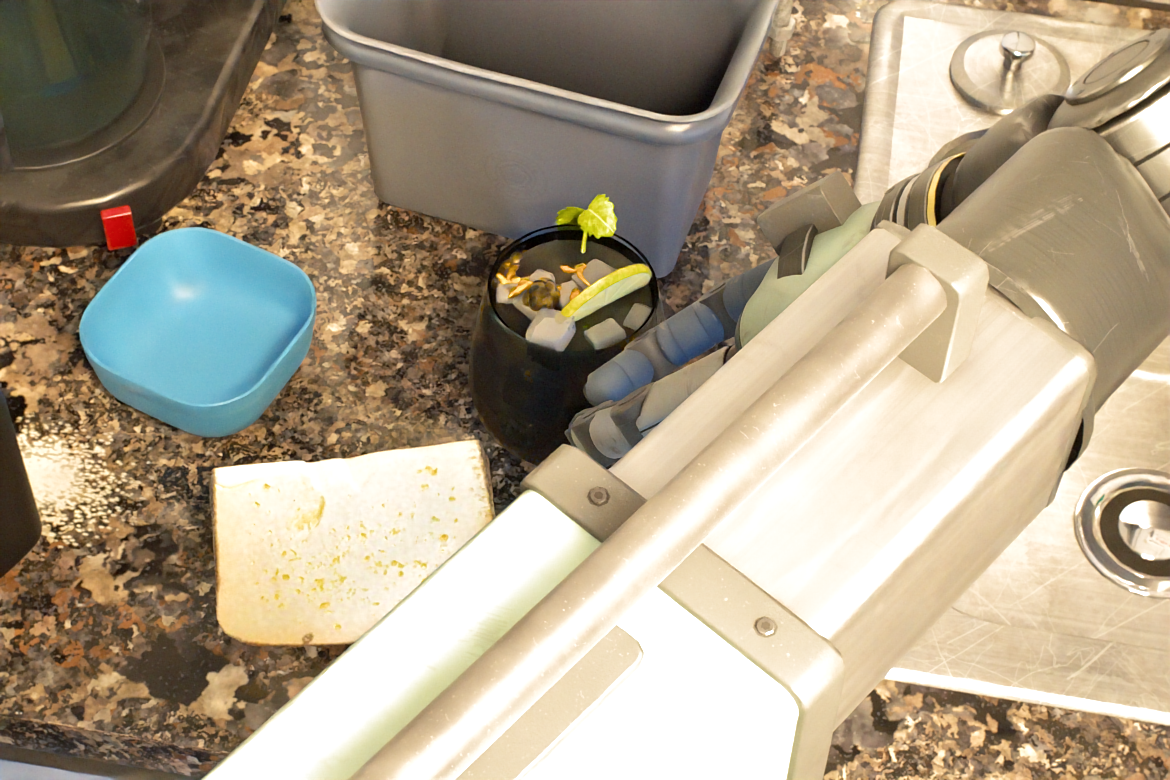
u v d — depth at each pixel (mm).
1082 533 1190
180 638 933
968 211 559
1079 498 1206
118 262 1069
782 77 1169
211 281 1043
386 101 1026
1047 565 1177
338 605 914
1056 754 912
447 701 423
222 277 1041
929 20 1199
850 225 672
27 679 918
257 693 917
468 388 1026
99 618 938
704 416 507
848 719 919
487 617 467
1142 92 572
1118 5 1216
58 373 1023
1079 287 537
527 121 1002
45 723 906
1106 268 542
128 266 1010
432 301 1060
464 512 902
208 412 962
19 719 908
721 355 696
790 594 478
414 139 1044
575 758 447
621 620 466
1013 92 1153
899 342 480
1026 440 508
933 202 637
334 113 1140
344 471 890
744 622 463
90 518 971
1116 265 544
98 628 935
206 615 941
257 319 1037
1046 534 1190
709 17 1043
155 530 968
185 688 918
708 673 458
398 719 452
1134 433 1237
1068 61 1181
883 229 542
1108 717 924
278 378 986
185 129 1073
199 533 968
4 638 930
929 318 486
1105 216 548
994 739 915
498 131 1016
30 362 1027
